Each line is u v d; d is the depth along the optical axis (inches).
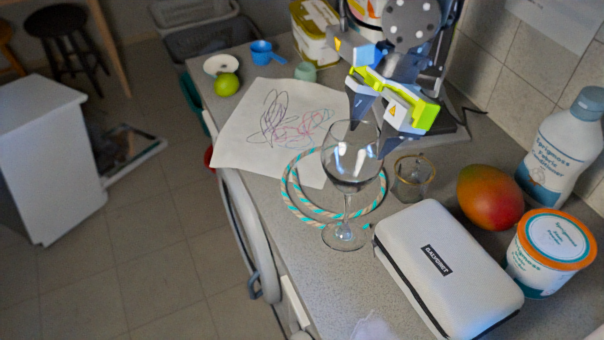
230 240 76.62
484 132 41.65
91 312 69.08
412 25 19.07
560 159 31.73
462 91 45.31
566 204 36.04
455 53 44.62
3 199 67.74
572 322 29.85
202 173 86.94
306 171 39.18
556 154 31.82
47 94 68.96
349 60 20.67
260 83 47.60
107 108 100.61
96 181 78.25
